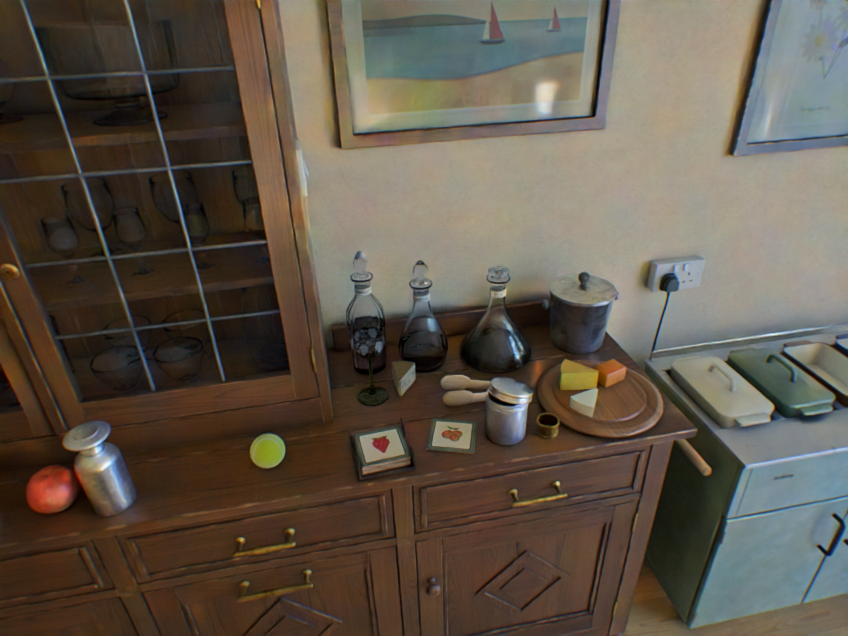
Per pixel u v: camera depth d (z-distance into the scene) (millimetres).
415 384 1335
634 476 1252
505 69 1234
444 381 1296
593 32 1231
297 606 1261
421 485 1143
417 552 1242
